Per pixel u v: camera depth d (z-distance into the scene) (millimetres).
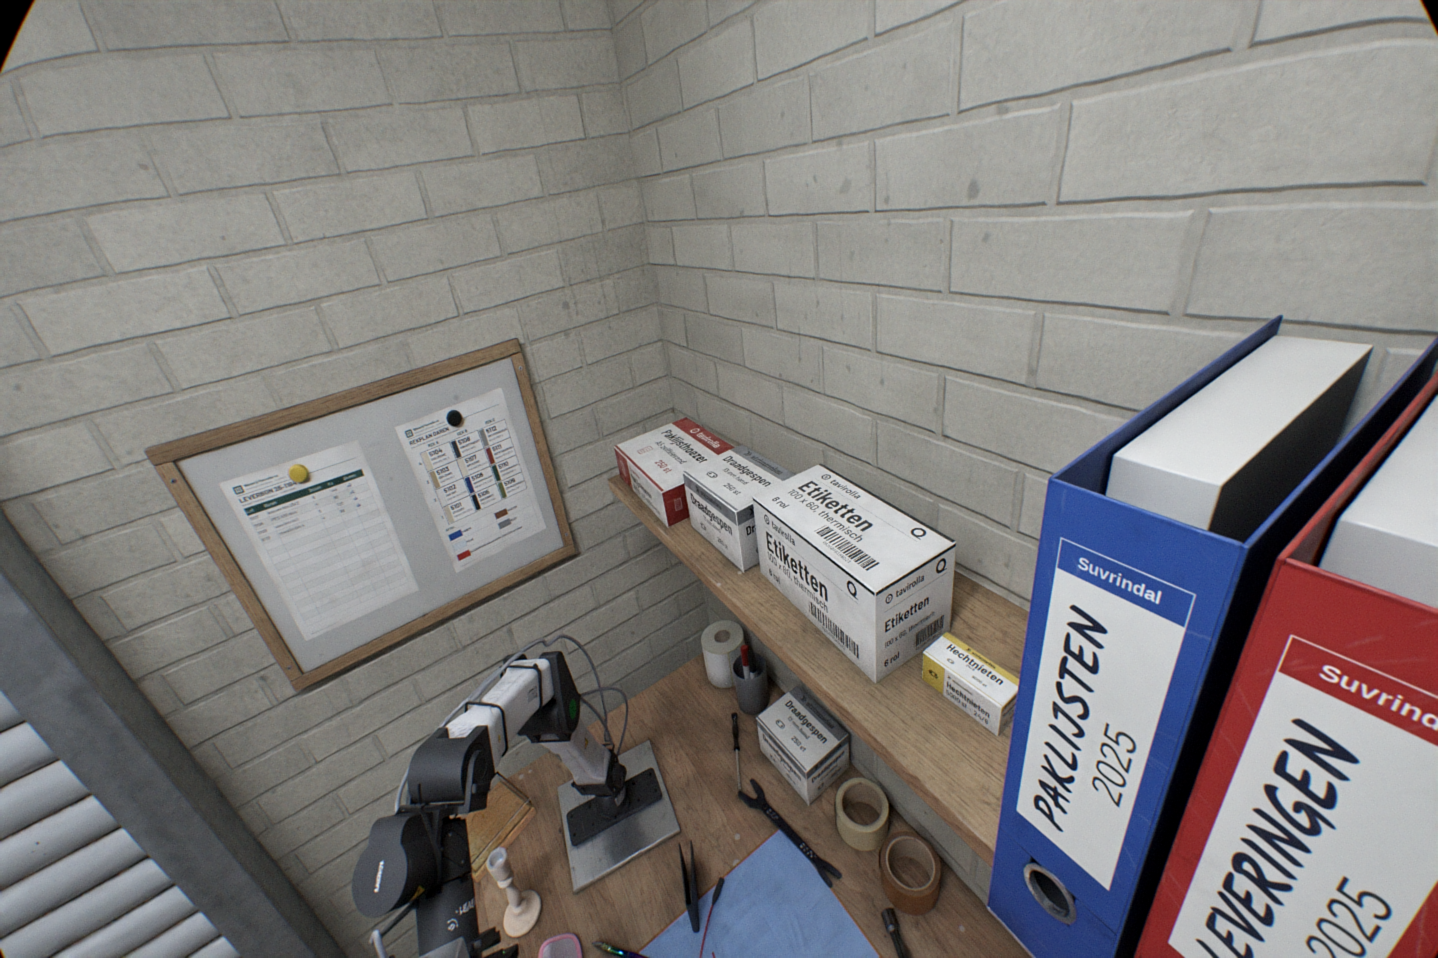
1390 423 299
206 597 950
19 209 722
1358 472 228
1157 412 307
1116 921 310
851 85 625
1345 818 205
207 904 1016
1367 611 181
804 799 1091
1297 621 197
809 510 682
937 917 899
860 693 588
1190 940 275
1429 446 250
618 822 1108
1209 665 227
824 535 633
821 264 759
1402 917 199
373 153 900
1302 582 192
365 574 1067
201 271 832
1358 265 353
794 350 873
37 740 847
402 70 891
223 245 836
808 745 1089
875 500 677
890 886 909
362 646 1099
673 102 939
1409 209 329
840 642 637
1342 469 259
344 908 1260
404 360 1010
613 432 1290
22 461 790
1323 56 338
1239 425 289
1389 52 316
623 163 1124
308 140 854
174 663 954
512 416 1138
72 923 939
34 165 719
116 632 900
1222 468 260
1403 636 176
